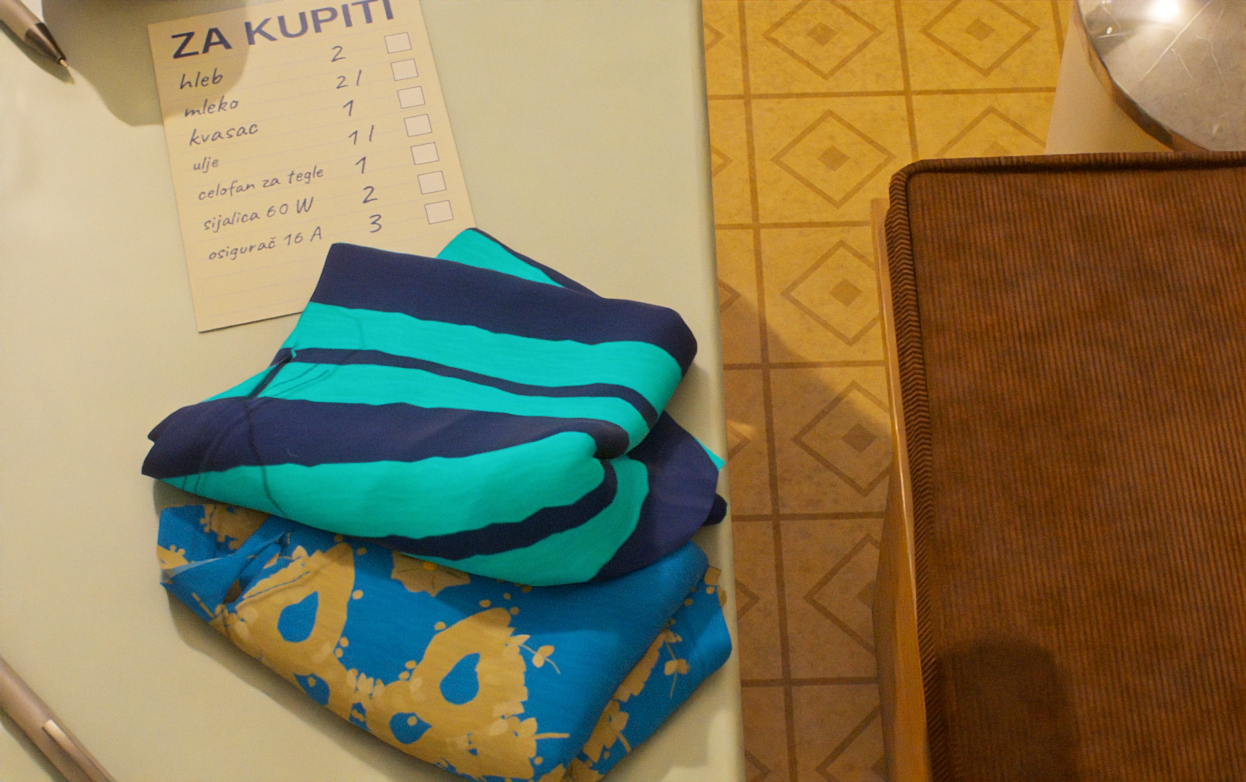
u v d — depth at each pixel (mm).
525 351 876
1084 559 1189
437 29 985
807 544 1738
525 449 802
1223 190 1327
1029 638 1165
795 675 1680
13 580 844
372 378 852
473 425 826
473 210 933
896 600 1558
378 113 959
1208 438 1229
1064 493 1212
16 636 832
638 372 859
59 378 891
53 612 837
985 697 1150
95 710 816
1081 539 1196
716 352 900
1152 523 1200
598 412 835
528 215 931
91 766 788
